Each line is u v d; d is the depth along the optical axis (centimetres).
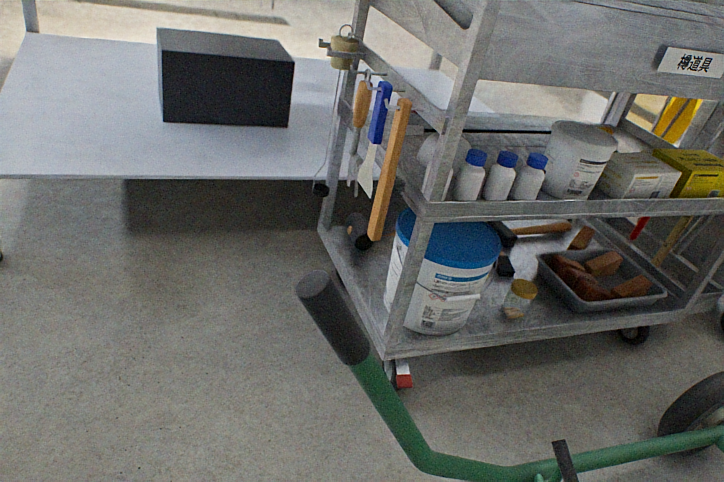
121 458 102.5
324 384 126.7
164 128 167.7
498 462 117.9
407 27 104.5
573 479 83.1
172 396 116.0
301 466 108.2
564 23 84.5
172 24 347.9
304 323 142.4
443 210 97.7
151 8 385.8
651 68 95.7
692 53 95.7
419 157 116.6
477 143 133.0
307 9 462.2
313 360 132.2
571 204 108.4
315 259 166.8
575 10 83.8
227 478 103.2
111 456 102.4
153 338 128.3
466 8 82.6
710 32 95.4
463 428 123.7
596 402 138.8
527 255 163.6
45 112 161.4
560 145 110.5
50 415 107.0
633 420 136.0
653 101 424.6
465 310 123.6
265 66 171.3
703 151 136.3
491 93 356.2
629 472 122.4
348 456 112.1
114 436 105.9
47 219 158.0
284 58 174.5
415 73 273.2
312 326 142.0
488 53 83.0
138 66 207.5
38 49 202.4
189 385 119.2
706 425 122.4
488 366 142.2
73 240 152.4
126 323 130.6
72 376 115.4
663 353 161.0
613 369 150.7
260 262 160.3
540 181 107.0
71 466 99.4
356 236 145.5
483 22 79.0
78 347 122.0
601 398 140.3
